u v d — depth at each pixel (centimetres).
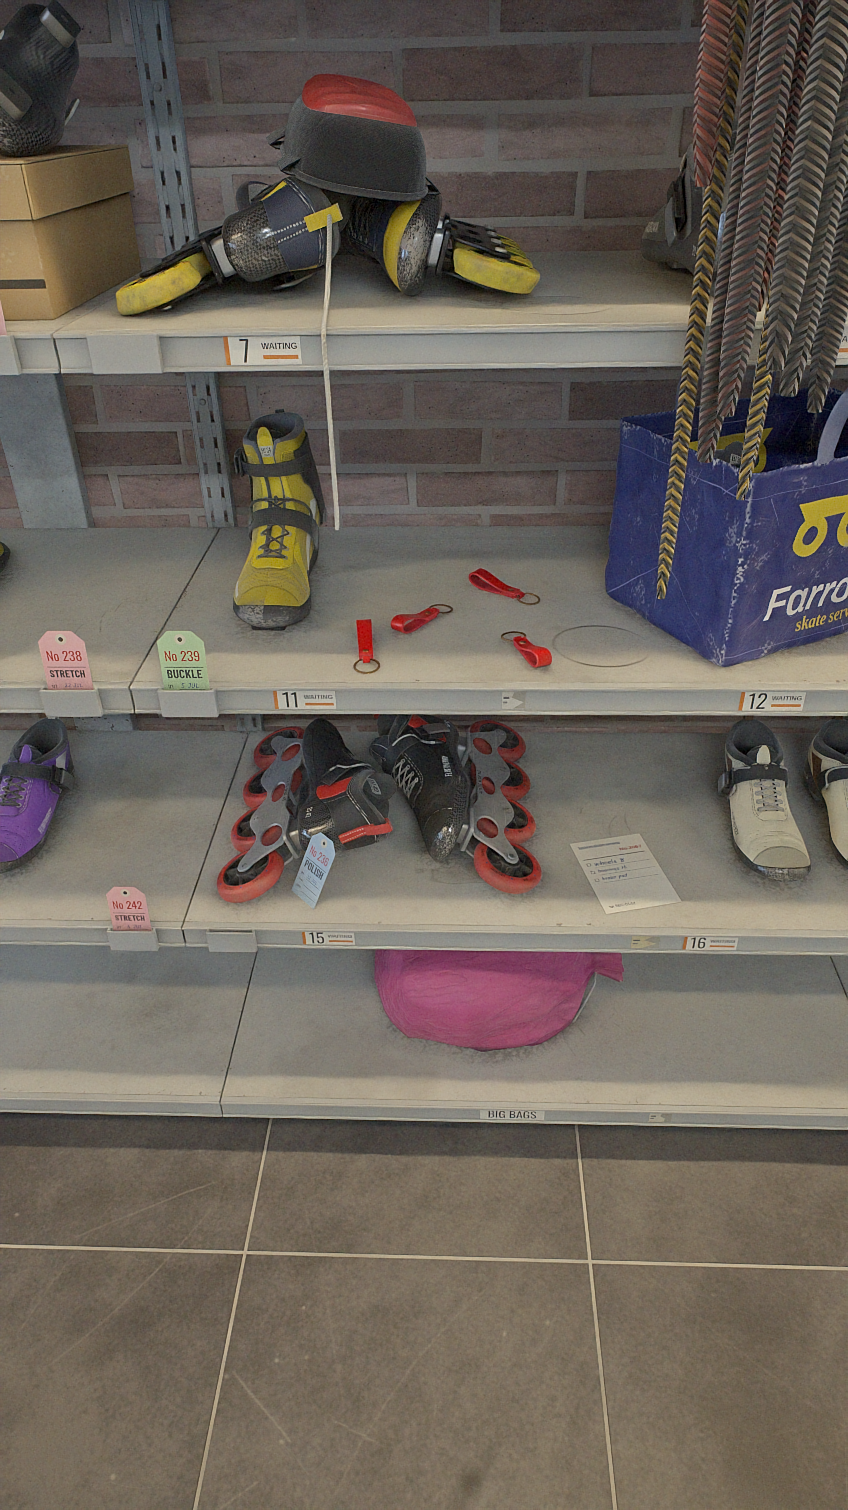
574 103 117.7
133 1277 140.5
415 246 92.7
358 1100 147.9
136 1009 163.4
